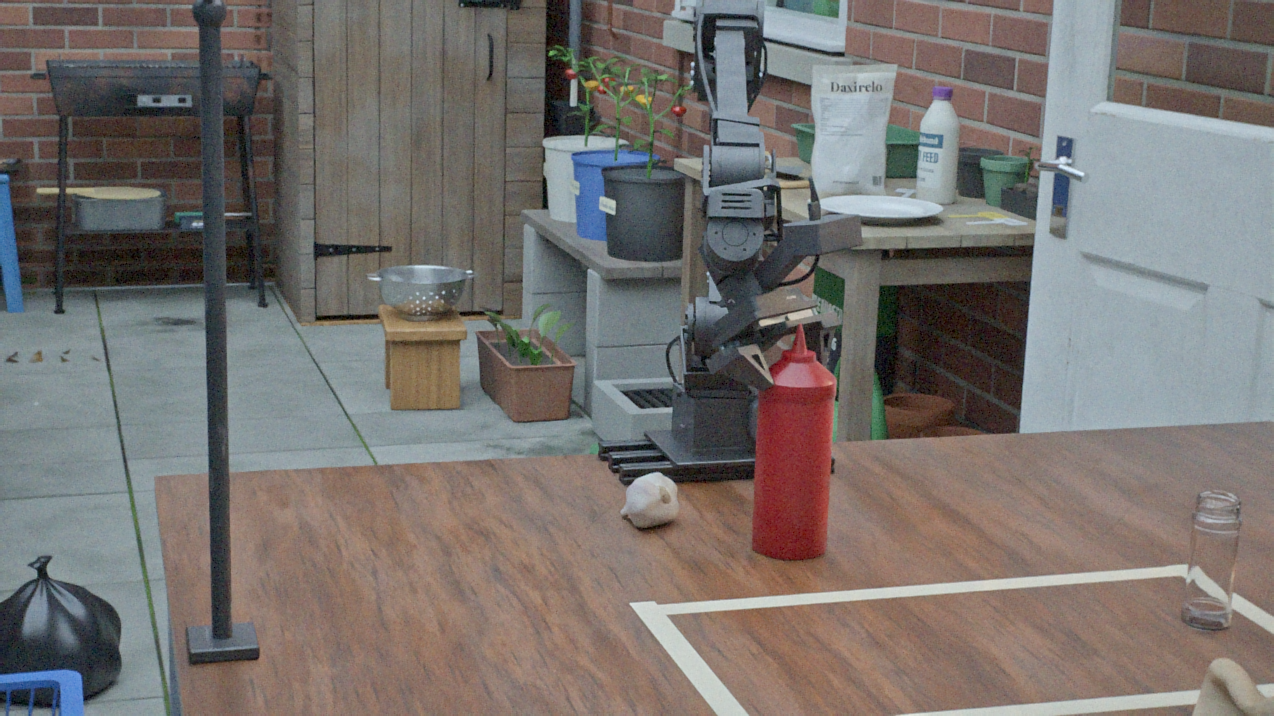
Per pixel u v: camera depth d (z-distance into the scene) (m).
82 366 5.671
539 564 1.945
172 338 6.056
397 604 1.825
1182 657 1.756
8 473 4.640
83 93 6.226
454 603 1.832
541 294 5.909
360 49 6.115
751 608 1.843
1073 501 2.206
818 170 3.528
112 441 4.932
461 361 5.877
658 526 2.073
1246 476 2.324
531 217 5.868
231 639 1.697
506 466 2.271
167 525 2.027
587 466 2.281
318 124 6.131
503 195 6.364
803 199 3.566
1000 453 2.389
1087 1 3.008
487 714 1.588
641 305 5.239
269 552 1.955
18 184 6.594
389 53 6.145
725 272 1.963
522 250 6.427
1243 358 2.774
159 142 6.697
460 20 6.187
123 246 6.747
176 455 4.829
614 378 5.267
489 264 6.404
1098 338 3.056
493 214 6.369
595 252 5.323
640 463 2.229
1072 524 2.124
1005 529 2.099
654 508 2.046
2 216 6.277
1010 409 3.748
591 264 5.250
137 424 5.100
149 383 5.508
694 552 1.995
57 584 3.381
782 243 1.936
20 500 4.447
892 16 4.182
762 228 1.929
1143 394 2.974
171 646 2.203
